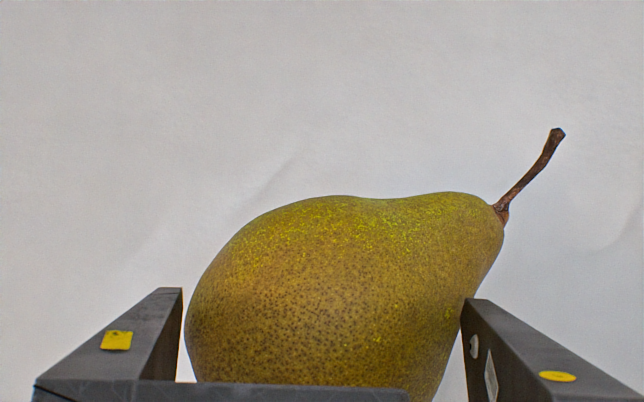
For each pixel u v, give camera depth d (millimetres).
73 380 202
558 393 207
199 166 460
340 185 458
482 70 470
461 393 438
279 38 474
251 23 476
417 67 471
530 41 473
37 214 456
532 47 473
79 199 457
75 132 464
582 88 468
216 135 464
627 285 448
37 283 449
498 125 464
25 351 442
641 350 442
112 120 465
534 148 462
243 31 475
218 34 475
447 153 462
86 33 475
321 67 471
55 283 449
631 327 444
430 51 473
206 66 471
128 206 456
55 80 470
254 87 469
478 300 298
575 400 206
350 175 459
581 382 216
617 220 454
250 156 461
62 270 450
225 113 466
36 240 453
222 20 476
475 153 461
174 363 282
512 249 452
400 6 478
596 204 456
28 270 450
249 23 476
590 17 476
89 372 207
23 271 450
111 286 448
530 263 450
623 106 466
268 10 477
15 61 472
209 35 475
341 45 473
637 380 439
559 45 473
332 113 466
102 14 477
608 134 463
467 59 472
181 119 465
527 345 246
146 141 463
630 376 439
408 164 460
